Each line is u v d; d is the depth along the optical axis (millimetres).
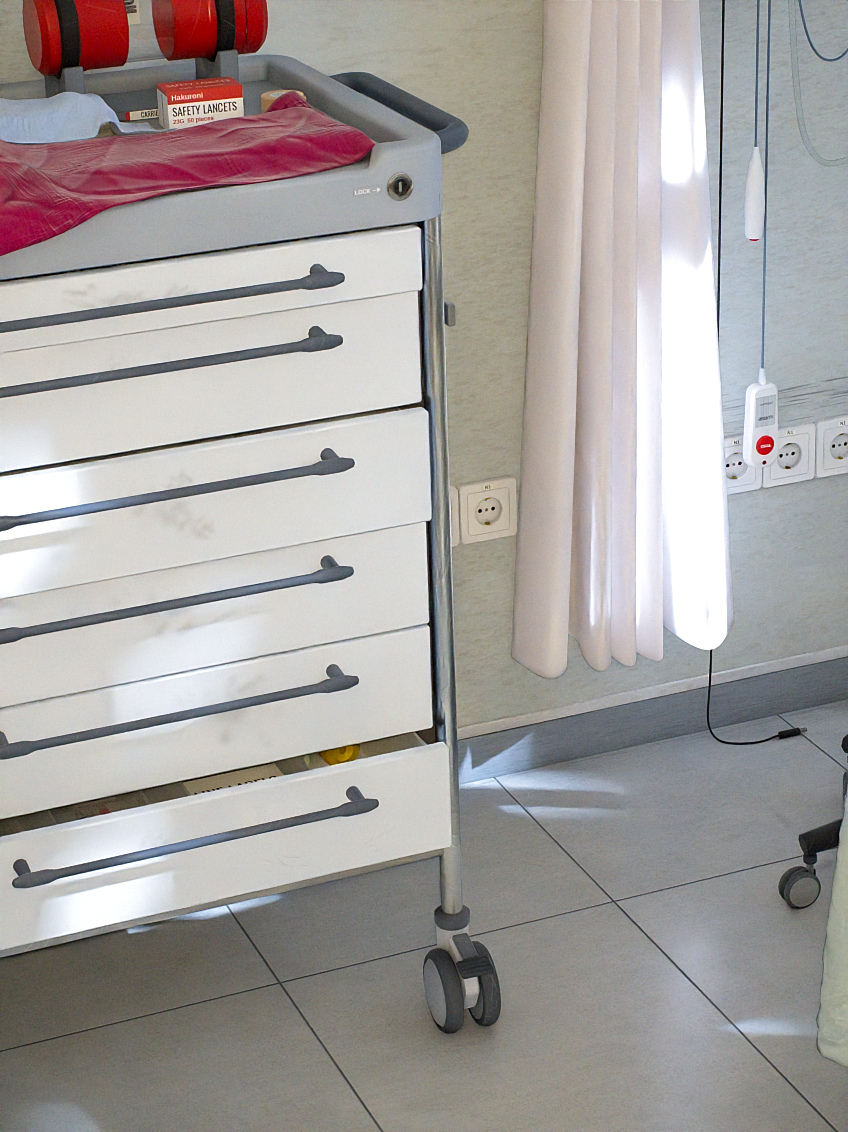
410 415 2767
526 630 3450
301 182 2640
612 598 3460
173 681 2789
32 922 2773
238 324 2674
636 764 3675
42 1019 3118
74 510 2613
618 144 3212
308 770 2856
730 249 3513
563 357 3272
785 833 3478
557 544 3363
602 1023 3070
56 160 2688
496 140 3325
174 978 3193
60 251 2566
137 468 2667
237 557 2766
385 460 2773
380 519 2796
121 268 2595
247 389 2703
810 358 3623
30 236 2536
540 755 3670
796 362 3616
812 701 3822
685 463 3416
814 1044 3016
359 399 2757
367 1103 2936
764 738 3737
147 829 2787
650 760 3685
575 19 3126
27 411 2619
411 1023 3083
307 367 2721
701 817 3526
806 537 3726
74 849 2762
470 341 3410
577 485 3456
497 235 3372
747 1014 3078
